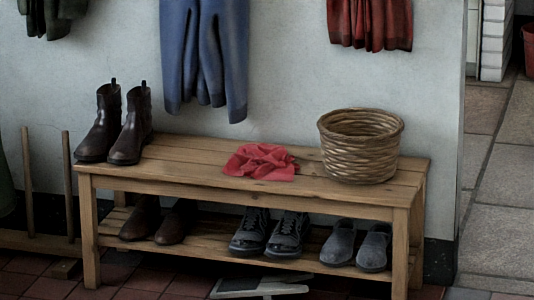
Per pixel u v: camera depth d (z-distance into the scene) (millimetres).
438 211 4637
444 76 4483
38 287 4758
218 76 4582
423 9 4426
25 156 4862
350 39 4465
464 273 4804
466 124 6136
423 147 4581
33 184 5090
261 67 4661
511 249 4968
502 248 4977
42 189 5085
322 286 4727
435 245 4680
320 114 4658
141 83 4738
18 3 4829
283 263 4507
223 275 4816
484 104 6373
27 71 4947
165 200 4944
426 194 4631
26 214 5146
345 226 4702
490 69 6636
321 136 4428
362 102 4596
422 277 4713
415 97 4535
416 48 4478
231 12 4556
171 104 4717
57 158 5026
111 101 4697
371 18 4379
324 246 4512
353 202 4342
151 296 4681
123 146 4585
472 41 6618
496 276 4779
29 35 4804
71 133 4973
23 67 4946
